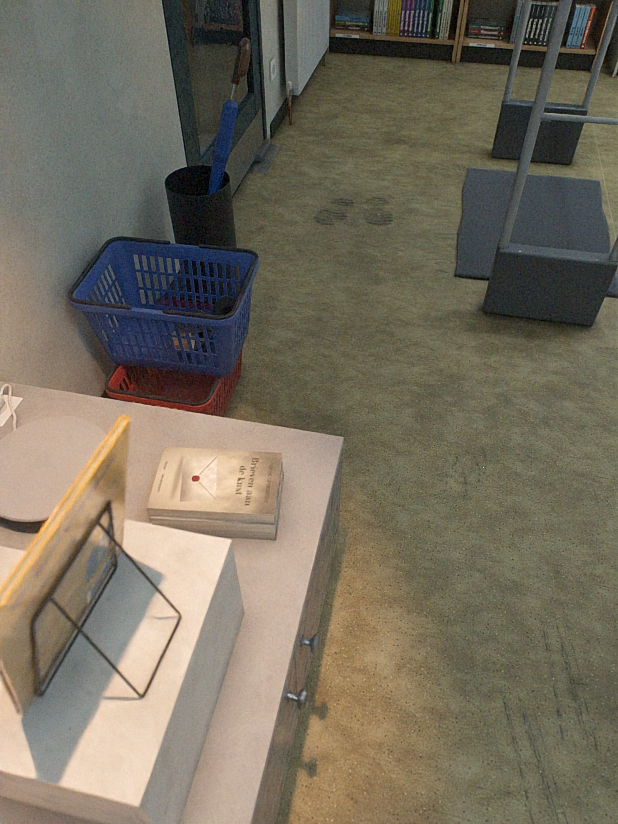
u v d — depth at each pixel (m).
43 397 1.338
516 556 1.584
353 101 3.538
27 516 1.077
